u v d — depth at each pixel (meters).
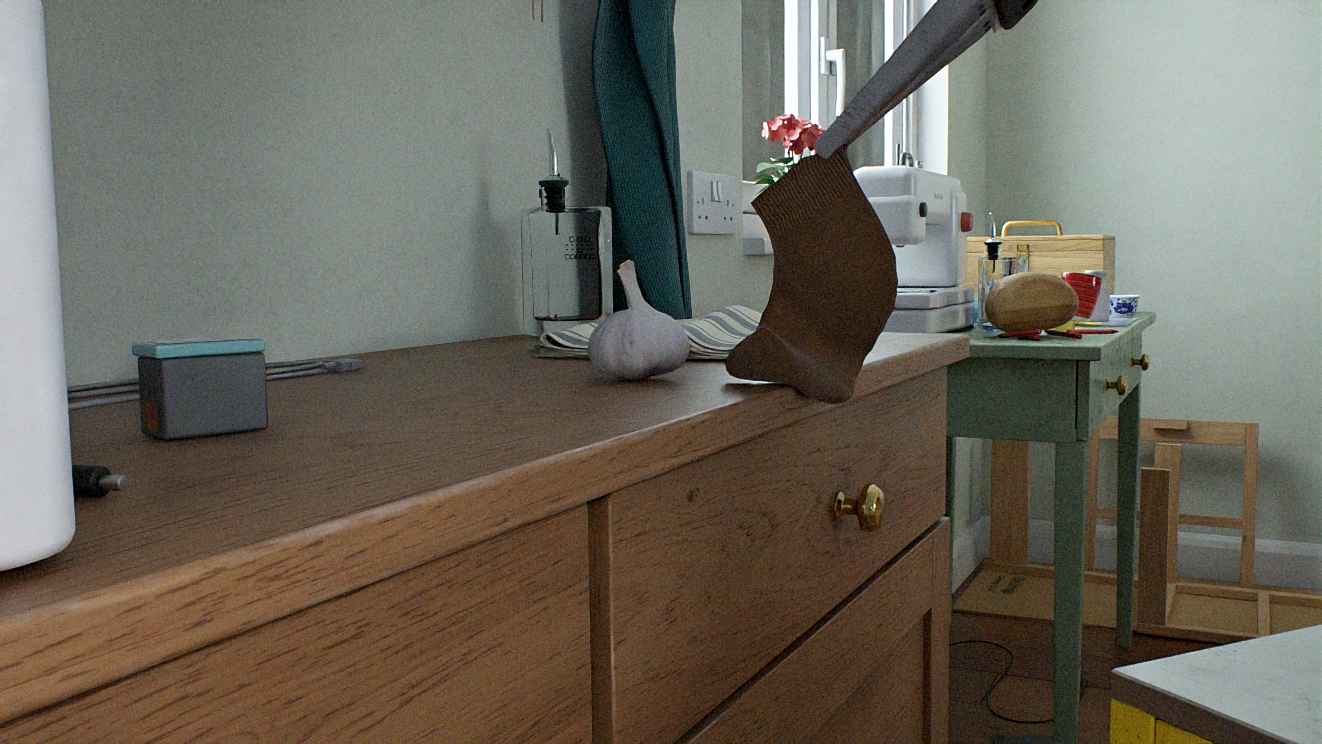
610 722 0.554
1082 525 1.772
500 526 0.435
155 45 0.830
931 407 1.075
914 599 1.035
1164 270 3.140
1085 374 1.775
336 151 0.995
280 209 0.940
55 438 0.302
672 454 0.562
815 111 2.303
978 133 3.225
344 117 1.002
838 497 0.833
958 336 1.105
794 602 0.767
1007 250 2.496
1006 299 1.838
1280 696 0.582
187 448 0.502
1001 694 2.355
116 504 0.388
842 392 0.721
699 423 0.588
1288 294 3.014
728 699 0.684
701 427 0.591
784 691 0.750
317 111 0.973
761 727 0.716
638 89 1.330
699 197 1.617
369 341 1.039
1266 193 3.015
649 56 1.326
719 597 0.658
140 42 0.818
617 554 0.550
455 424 0.564
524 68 1.243
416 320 1.096
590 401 0.646
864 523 0.816
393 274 1.065
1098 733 2.158
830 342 0.742
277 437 0.530
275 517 0.365
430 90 1.104
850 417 0.861
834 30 2.357
